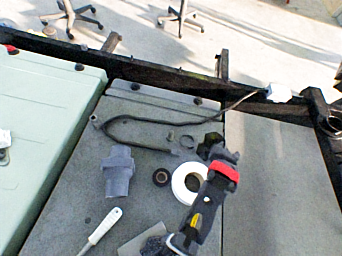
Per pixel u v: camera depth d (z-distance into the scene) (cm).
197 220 59.7
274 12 274.2
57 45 89.8
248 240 109.1
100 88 89.7
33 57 86.5
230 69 190.5
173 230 57.1
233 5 268.5
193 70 181.4
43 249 50.3
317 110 86.2
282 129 157.9
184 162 69.5
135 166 65.9
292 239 113.1
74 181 60.2
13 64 83.0
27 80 79.1
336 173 70.8
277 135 153.7
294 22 265.7
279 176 134.0
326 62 222.1
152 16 222.7
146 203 60.0
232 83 94.3
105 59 91.9
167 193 62.7
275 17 266.4
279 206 122.5
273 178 132.5
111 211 55.2
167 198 61.8
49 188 64.3
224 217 113.8
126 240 53.9
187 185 65.1
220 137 61.0
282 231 114.6
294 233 115.1
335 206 128.3
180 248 33.1
